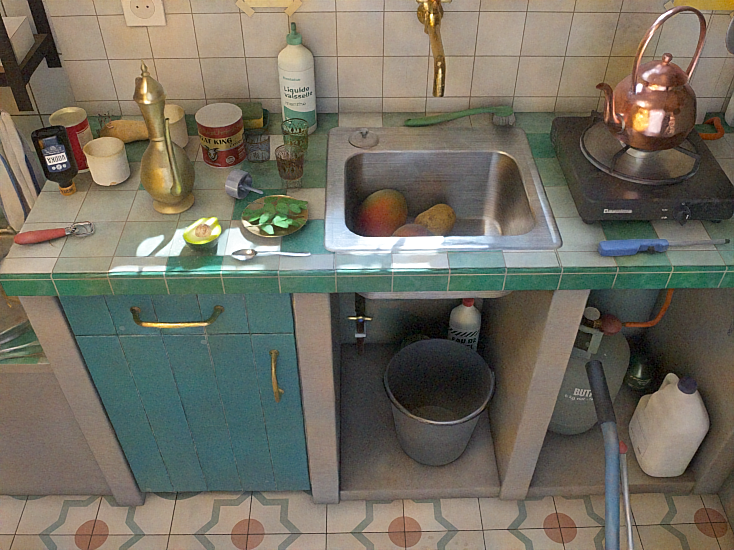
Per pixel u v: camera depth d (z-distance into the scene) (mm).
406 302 2072
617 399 2030
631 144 1319
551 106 1622
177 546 1754
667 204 1286
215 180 1429
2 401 1565
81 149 1417
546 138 1550
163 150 1272
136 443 1644
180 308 1337
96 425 1580
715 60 1547
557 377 1494
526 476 1766
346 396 2037
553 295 1328
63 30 1470
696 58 1295
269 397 1531
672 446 1741
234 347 1416
